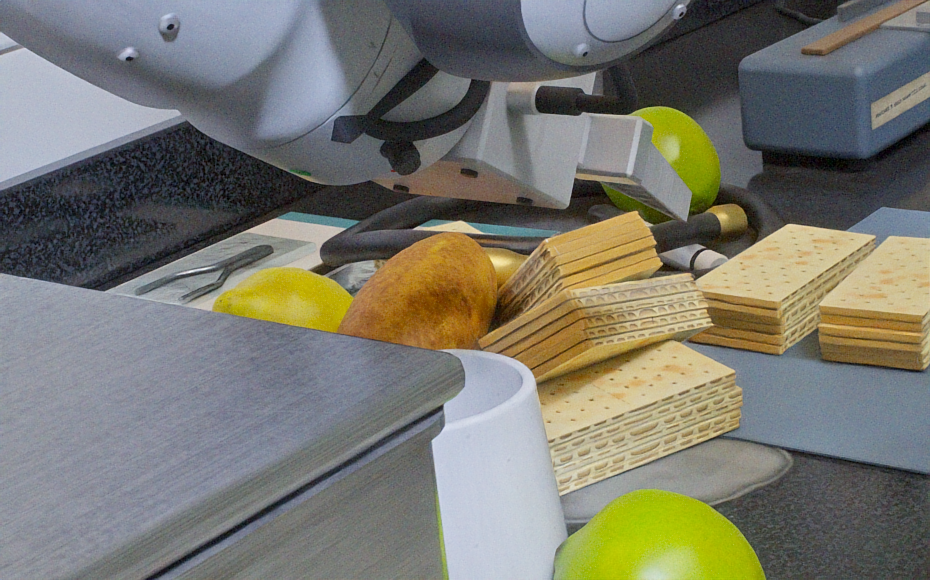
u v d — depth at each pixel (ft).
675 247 3.325
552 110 2.133
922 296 2.902
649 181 2.397
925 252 3.088
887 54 3.863
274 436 1.471
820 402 2.801
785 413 2.778
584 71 1.647
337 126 1.953
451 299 2.785
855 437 2.673
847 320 2.901
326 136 1.970
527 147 2.206
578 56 1.606
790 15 5.305
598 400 2.675
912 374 2.860
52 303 1.833
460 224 3.443
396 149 2.017
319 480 1.492
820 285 3.058
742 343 3.018
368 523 1.543
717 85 4.672
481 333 2.821
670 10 1.640
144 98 1.836
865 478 2.561
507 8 1.555
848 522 2.447
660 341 2.845
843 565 2.341
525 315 2.703
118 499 1.390
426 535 1.605
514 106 2.154
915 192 3.713
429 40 1.612
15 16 1.682
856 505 2.490
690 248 3.371
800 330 3.024
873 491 2.522
